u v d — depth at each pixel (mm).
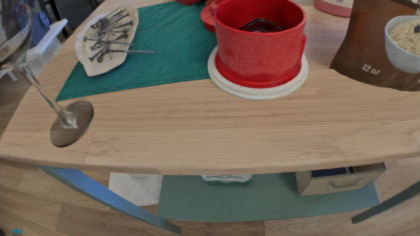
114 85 241
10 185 973
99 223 897
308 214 712
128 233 877
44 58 418
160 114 211
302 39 208
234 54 198
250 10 242
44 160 178
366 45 192
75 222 885
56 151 184
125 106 220
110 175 1061
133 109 217
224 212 733
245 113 207
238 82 221
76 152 184
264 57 191
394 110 202
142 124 204
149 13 368
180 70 250
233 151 182
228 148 184
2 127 1326
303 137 188
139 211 550
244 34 173
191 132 196
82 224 883
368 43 189
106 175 1073
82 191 342
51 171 263
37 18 383
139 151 184
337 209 713
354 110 204
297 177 779
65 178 293
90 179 363
